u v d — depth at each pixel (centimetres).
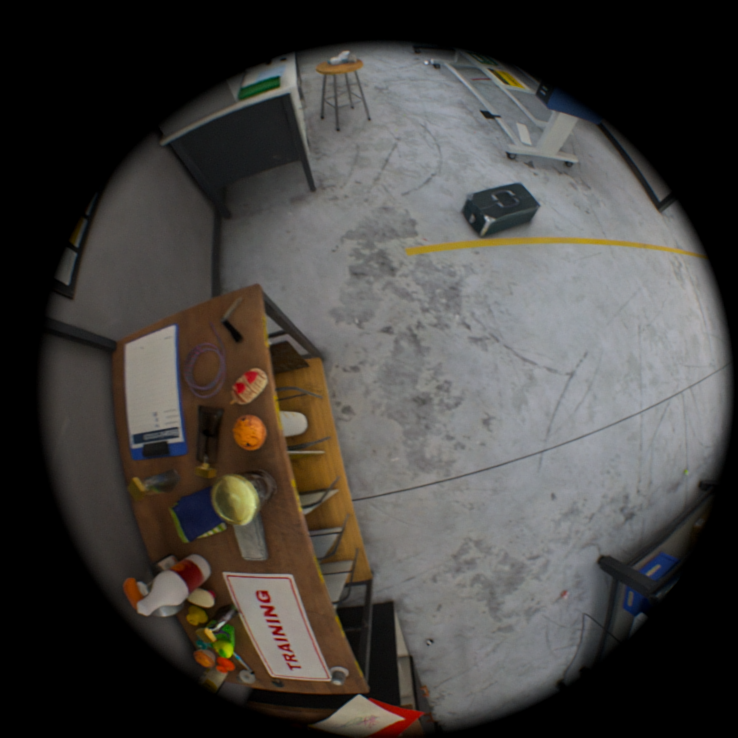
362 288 164.3
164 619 55.9
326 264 165.6
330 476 144.9
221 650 50.8
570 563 150.5
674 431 157.8
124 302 77.0
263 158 129.4
